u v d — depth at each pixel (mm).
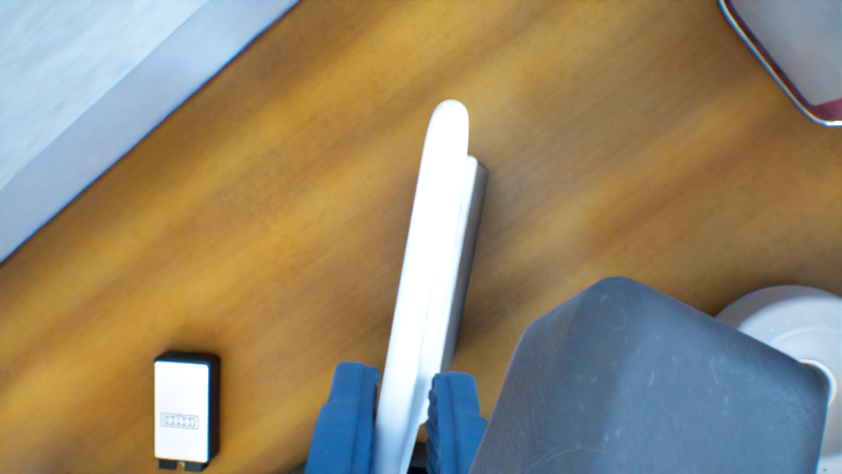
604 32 270
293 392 302
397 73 284
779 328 226
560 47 273
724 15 262
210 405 298
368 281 293
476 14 277
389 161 287
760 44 253
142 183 305
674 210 272
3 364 323
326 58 288
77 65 134
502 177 281
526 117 277
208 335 306
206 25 260
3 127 136
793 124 262
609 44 270
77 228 312
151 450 315
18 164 152
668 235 273
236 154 297
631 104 271
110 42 135
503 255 283
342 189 291
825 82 229
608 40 270
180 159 301
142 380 313
